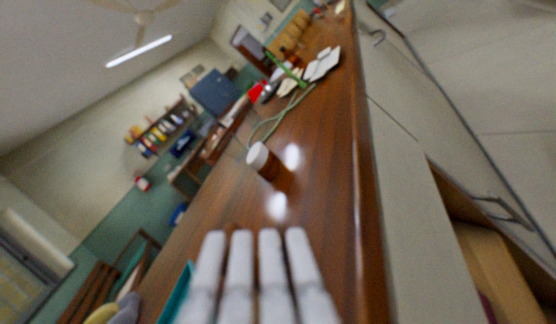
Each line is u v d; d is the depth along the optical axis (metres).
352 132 0.168
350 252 0.102
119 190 2.277
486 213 0.289
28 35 1.319
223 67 4.472
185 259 0.251
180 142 2.812
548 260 0.329
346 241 0.108
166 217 2.361
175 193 2.554
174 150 2.705
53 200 1.966
